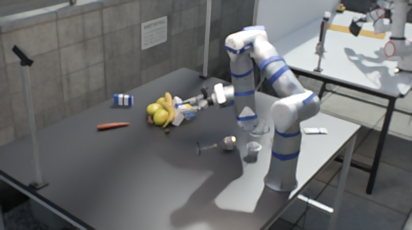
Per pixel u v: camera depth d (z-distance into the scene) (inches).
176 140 97.42
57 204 77.18
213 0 177.14
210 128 102.74
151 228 73.27
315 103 80.03
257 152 92.96
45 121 126.66
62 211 76.70
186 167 88.79
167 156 91.82
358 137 171.28
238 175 87.37
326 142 100.04
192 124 103.91
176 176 86.02
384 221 129.80
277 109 78.26
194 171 87.76
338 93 205.45
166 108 103.27
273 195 82.50
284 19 159.70
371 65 143.06
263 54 82.75
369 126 179.41
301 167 90.92
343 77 133.19
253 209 78.77
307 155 94.96
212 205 79.12
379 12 142.69
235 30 197.95
